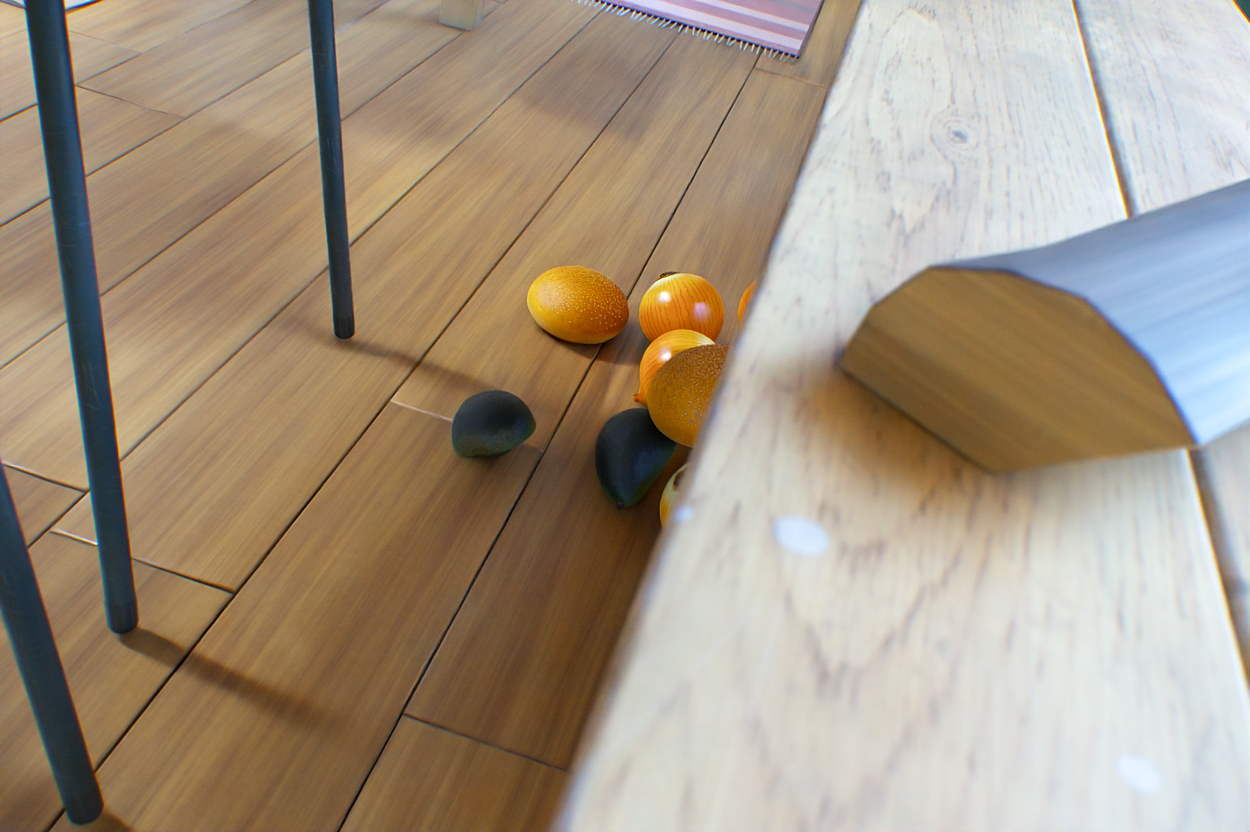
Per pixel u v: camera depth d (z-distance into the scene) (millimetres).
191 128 1433
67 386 996
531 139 1611
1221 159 607
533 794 761
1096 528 317
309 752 752
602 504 1010
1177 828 237
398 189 1410
